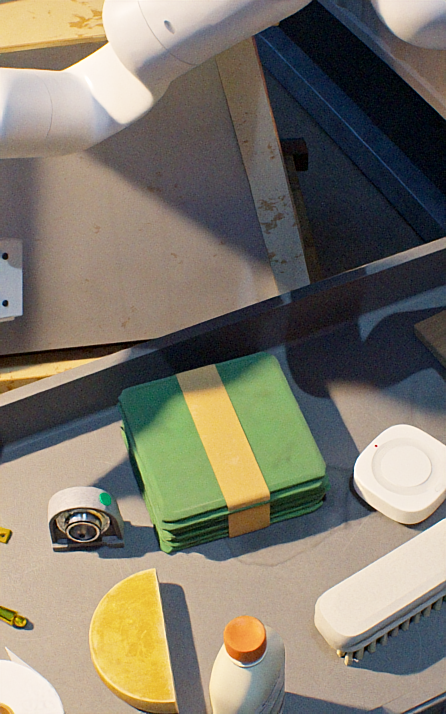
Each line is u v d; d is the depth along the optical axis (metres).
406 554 0.967
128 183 1.211
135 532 1.058
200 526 1.027
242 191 1.240
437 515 1.062
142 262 1.306
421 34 0.732
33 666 0.967
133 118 0.911
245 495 1.012
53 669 0.965
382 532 1.051
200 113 1.150
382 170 2.486
